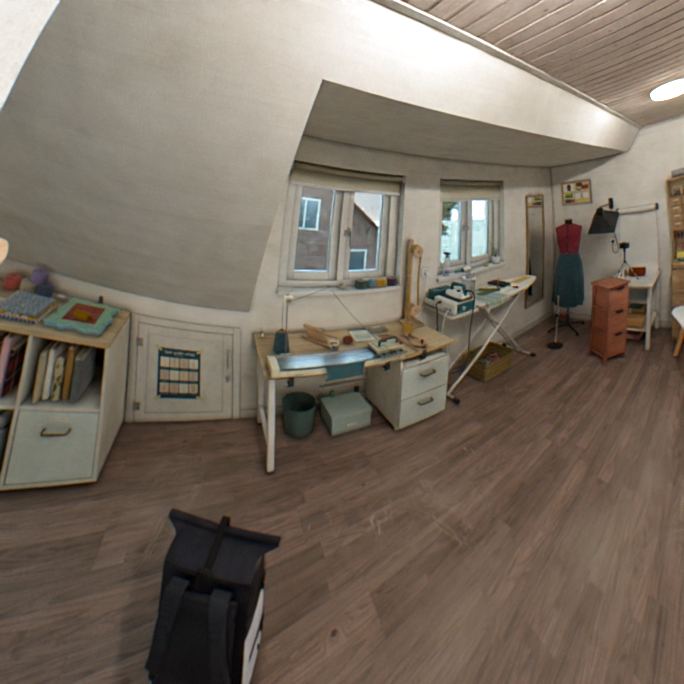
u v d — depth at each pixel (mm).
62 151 574
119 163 703
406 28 1028
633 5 851
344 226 1890
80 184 627
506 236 2626
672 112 2137
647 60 1208
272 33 845
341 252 1781
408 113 1261
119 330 577
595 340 1444
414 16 1007
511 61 1269
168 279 896
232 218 963
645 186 2351
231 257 1013
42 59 490
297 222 1741
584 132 1904
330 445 661
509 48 1201
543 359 1527
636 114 2127
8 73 80
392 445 705
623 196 2535
